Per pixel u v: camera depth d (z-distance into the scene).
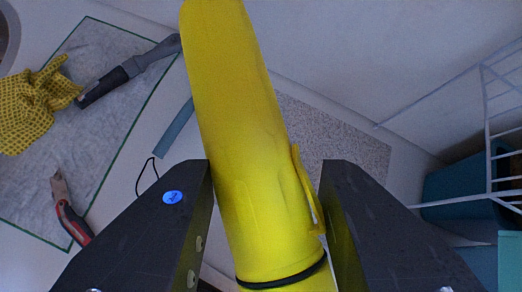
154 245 0.069
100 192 0.397
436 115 0.460
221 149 0.104
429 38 0.324
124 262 0.063
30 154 0.382
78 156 0.404
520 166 0.348
